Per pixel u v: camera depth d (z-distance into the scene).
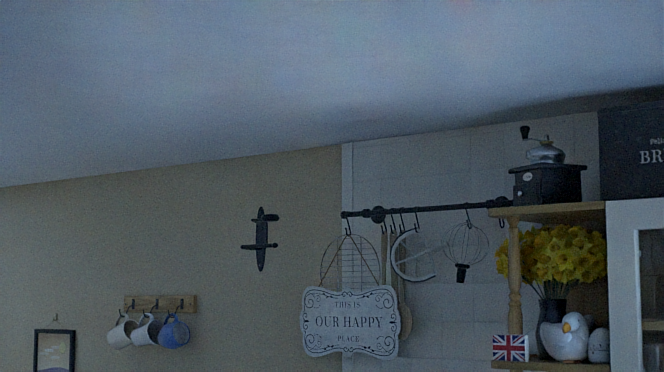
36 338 3.910
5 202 4.147
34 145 3.079
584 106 2.484
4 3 1.627
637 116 2.207
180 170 3.502
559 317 2.356
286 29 1.783
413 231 2.783
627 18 1.718
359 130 2.823
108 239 3.714
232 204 3.330
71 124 2.721
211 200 3.394
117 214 3.694
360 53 1.955
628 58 1.999
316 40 1.858
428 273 2.817
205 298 3.371
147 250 3.574
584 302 2.509
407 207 2.881
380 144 2.962
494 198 2.707
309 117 2.625
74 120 2.662
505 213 2.331
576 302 2.523
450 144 2.809
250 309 3.239
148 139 2.971
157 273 3.530
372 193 2.964
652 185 2.173
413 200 2.870
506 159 2.694
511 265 2.347
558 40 1.861
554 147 2.387
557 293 2.387
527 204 2.373
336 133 2.872
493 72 2.118
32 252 4.001
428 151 2.853
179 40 1.857
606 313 2.471
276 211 3.205
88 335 3.738
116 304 3.653
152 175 3.592
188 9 1.661
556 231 2.312
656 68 2.084
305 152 3.151
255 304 3.227
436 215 2.817
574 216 2.371
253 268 3.246
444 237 2.706
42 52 1.943
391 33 1.811
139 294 3.580
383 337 2.814
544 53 1.958
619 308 2.138
